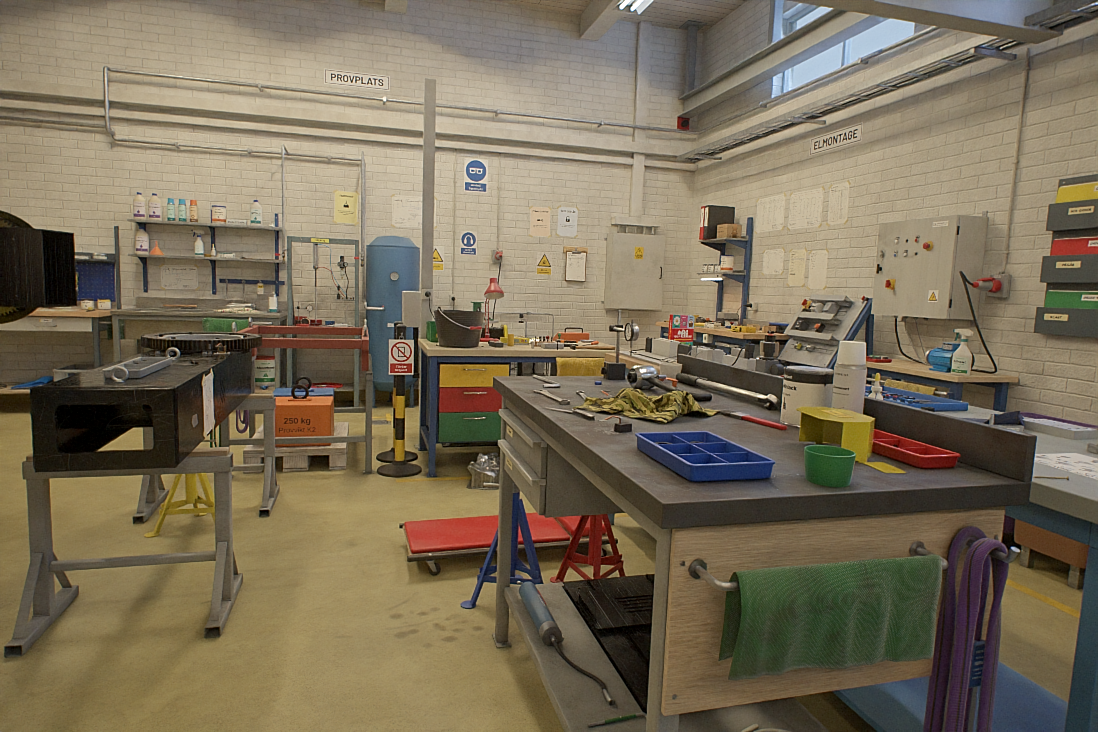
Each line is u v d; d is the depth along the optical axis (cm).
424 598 252.2
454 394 411.5
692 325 336.1
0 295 316.9
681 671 99.4
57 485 368.7
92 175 582.2
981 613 111.0
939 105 420.3
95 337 550.0
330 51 621.0
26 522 313.3
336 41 621.4
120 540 296.3
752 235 622.5
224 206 597.9
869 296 477.7
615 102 699.5
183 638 218.4
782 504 98.7
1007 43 361.1
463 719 182.9
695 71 719.0
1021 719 163.0
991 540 105.5
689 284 742.9
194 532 308.6
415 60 641.9
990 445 117.0
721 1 636.9
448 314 409.3
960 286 385.9
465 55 653.6
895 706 166.4
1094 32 331.0
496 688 197.5
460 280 678.2
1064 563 309.6
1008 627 246.3
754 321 609.1
